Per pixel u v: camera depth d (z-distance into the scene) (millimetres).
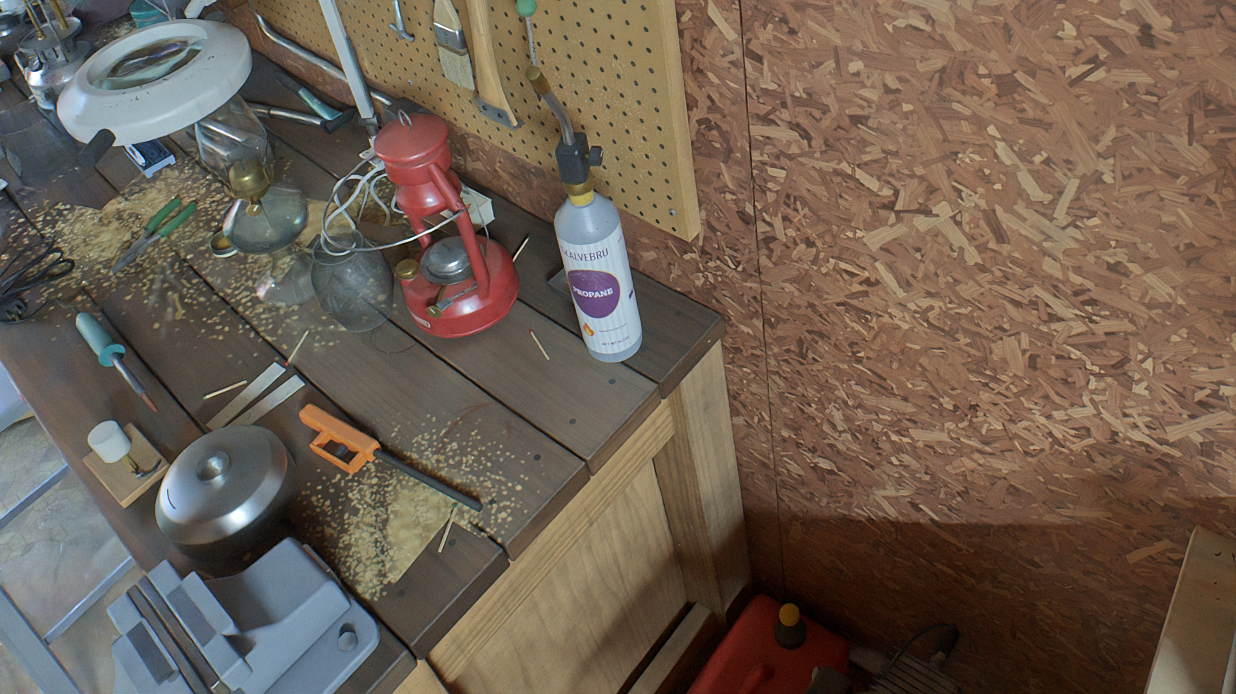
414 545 838
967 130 768
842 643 1339
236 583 721
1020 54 704
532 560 942
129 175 1362
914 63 768
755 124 920
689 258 1107
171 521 797
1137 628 958
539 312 1132
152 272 1171
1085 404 836
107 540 1654
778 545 1379
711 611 1454
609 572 1227
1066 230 755
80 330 1014
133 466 888
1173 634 731
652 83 943
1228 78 612
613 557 1226
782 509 1304
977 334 877
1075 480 896
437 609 781
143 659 632
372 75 1351
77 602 1552
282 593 723
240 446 868
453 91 1211
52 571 1602
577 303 1011
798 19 821
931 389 959
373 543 838
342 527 852
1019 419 901
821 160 889
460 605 799
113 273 1162
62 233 1238
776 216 970
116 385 999
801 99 866
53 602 1553
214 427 950
